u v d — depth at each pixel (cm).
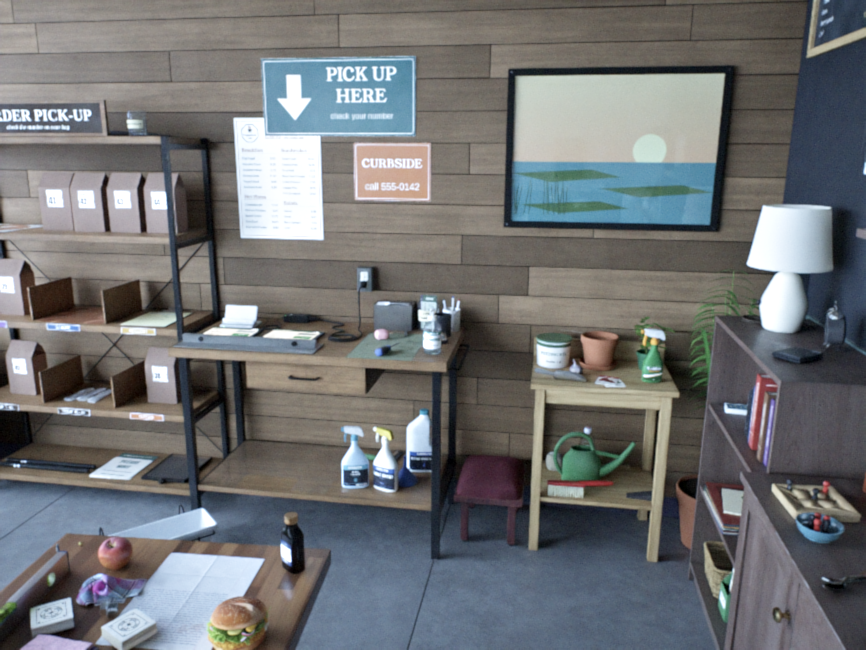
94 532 326.6
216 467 336.8
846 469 192.8
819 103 264.3
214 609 153.4
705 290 315.1
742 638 193.4
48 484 373.2
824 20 260.4
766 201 302.0
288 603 155.7
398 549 313.9
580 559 306.8
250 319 335.2
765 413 217.5
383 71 315.7
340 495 309.9
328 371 292.6
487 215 323.5
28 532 326.4
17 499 357.1
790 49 286.8
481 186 320.8
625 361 325.4
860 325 221.3
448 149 319.4
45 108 306.9
